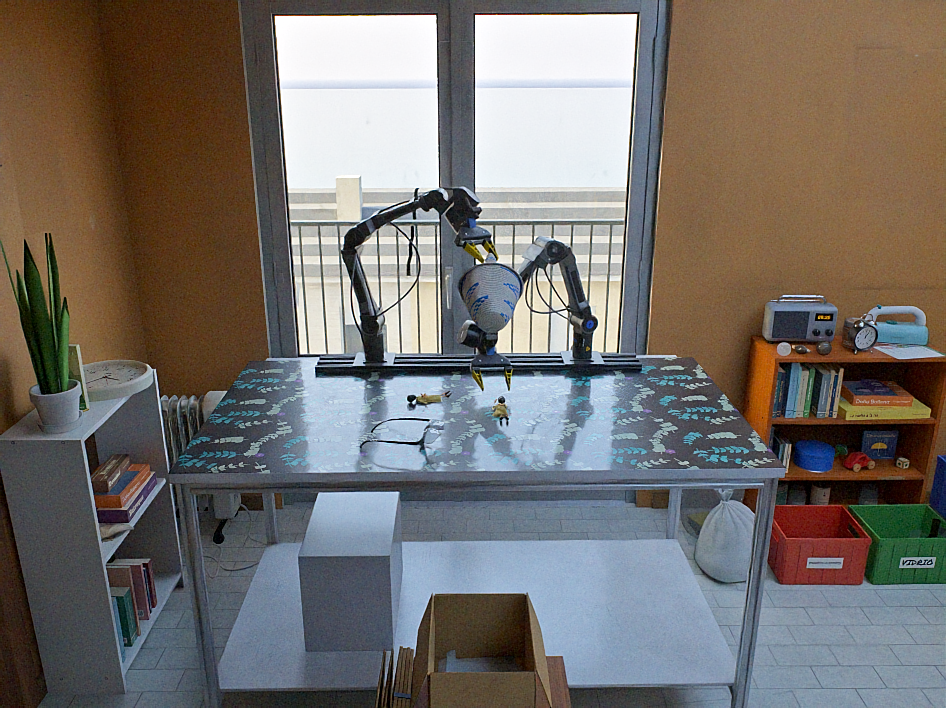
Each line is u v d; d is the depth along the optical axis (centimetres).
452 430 214.0
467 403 231.6
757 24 288.6
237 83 294.6
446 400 233.8
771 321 309.4
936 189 307.7
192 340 326.6
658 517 343.9
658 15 290.8
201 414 317.1
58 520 227.0
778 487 338.1
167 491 285.2
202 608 204.9
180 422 315.1
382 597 225.2
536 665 160.6
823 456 315.0
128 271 311.1
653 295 321.0
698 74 294.0
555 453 200.8
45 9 250.3
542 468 193.1
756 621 208.1
